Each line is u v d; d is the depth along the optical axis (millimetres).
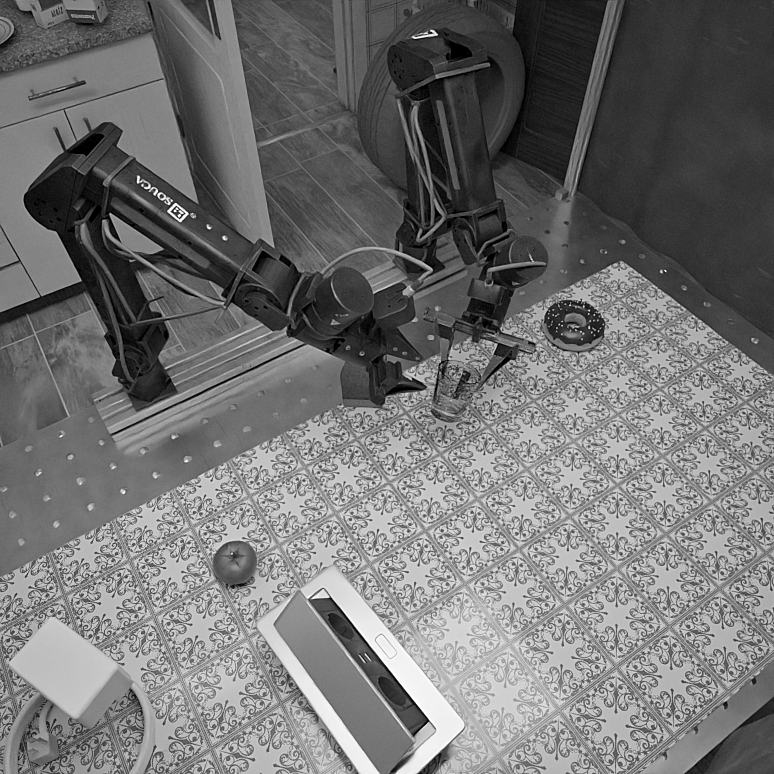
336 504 978
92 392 2279
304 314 800
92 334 2444
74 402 2255
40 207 747
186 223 748
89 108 2067
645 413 1060
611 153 1289
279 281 787
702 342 1146
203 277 864
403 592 895
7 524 977
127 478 1018
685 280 1244
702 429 1039
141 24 1964
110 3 2046
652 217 1264
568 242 1317
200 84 2315
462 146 921
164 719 808
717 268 1187
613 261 1281
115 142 739
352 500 981
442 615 875
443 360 981
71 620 885
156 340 970
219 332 2432
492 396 1089
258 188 2263
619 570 905
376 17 3012
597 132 1300
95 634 873
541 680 823
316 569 918
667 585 890
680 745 778
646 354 1134
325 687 742
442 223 1113
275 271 789
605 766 764
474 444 1034
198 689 828
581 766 765
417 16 2417
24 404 2256
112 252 770
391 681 750
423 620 871
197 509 979
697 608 871
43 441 1064
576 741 781
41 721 801
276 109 3346
